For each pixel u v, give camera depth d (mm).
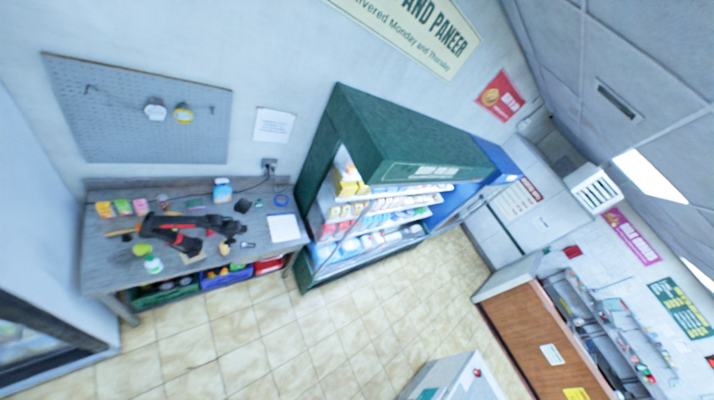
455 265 3979
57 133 747
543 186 3815
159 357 1273
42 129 707
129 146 943
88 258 852
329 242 2051
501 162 2976
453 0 1271
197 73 906
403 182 1447
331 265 2102
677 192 1460
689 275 4068
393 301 2712
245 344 1609
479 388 1778
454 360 2090
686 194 1365
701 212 1355
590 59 1065
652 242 4415
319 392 1717
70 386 963
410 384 2138
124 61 727
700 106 655
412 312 2787
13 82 574
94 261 862
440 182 1877
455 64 1746
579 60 1201
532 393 3197
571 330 3149
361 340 2189
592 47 954
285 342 1784
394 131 1356
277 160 1593
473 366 1882
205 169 1315
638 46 701
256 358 1601
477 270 4333
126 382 1115
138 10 648
